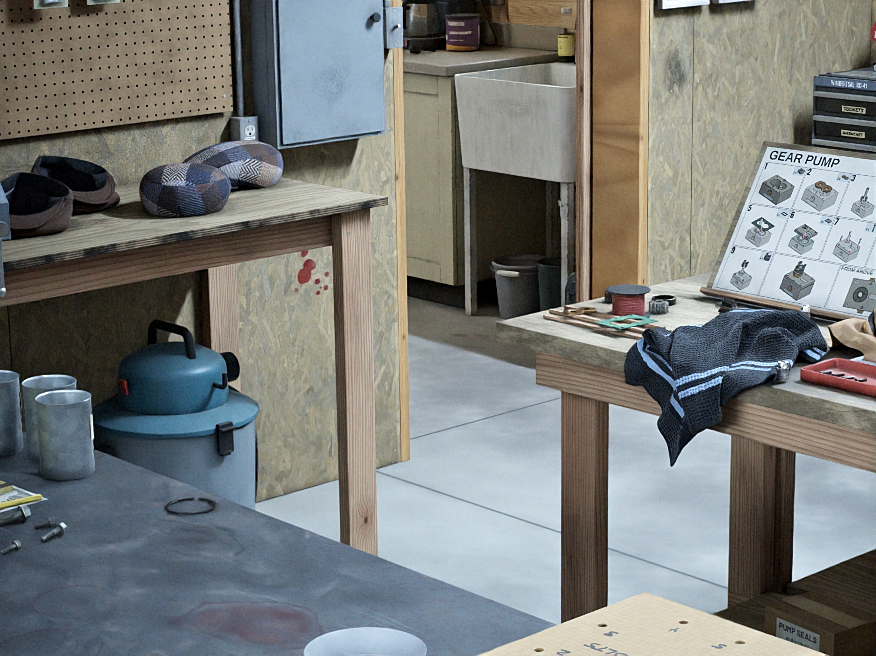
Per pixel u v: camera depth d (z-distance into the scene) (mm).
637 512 5268
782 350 3310
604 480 3726
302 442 5459
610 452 5778
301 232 4648
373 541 4910
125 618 2305
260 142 4899
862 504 5303
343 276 4705
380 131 5336
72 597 2372
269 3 5038
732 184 6500
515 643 1998
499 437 5938
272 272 5292
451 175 7360
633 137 6187
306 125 5155
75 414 2784
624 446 5832
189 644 2228
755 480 4069
